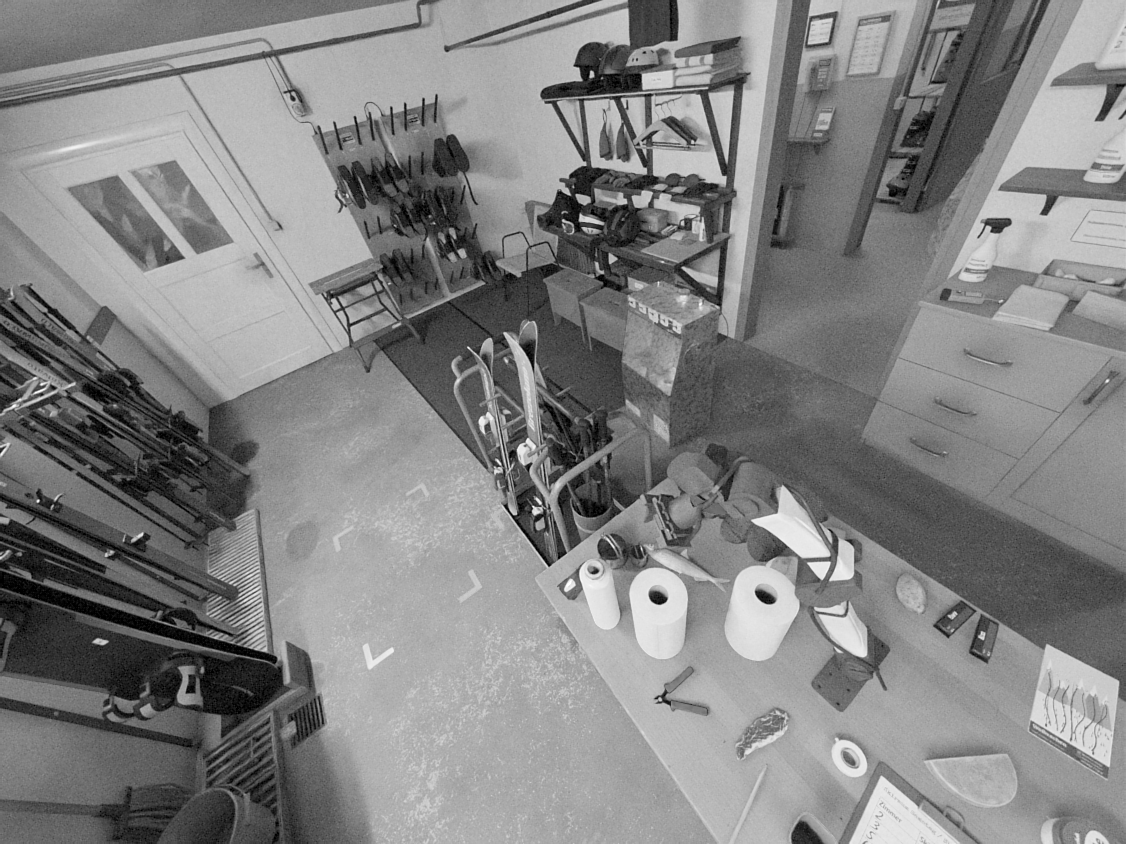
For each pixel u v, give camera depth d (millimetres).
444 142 3540
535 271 4753
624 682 979
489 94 3857
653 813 1345
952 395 1740
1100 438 1438
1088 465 1501
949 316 1608
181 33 2481
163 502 2442
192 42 2725
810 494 1163
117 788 1381
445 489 2546
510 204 4484
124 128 2726
